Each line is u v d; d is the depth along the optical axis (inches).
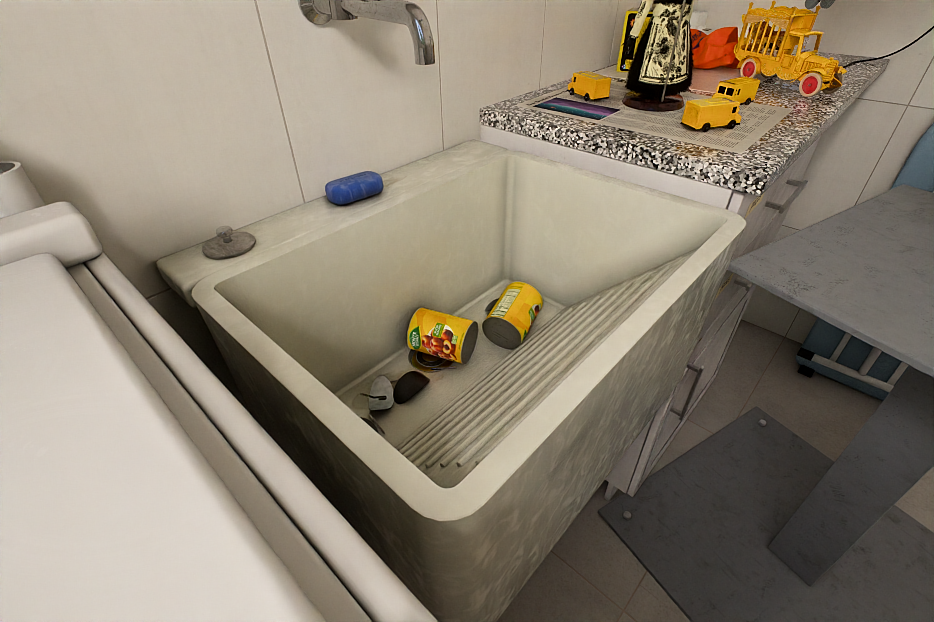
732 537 44.52
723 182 26.49
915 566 42.20
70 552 7.69
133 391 10.47
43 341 11.86
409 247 29.82
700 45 44.10
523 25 35.92
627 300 25.65
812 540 39.26
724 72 43.74
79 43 18.26
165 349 13.33
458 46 32.10
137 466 8.95
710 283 24.30
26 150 18.39
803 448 52.07
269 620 6.87
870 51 48.05
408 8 19.68
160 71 20.50
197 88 21.79
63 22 17.70
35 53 17.49
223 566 7.48
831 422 55.40
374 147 30.41
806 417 56.03
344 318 28.12
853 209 33.25
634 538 44.62
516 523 16.17
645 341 18.91
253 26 22.44
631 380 20.11
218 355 28.25
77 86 18.72
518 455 13.99
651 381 23.76
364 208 27.26
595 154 31.15
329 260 25.63
